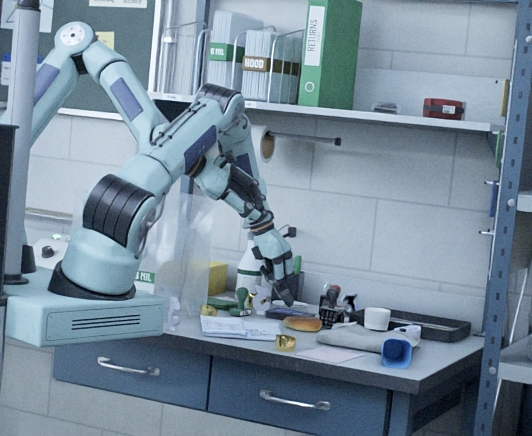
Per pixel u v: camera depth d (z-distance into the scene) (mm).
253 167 2913
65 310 2337
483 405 2790
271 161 3538
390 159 3387
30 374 3920
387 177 3392
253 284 3418
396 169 3380
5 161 2348
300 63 3369
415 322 3296
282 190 3527
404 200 3374
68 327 2346
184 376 2882
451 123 2992
